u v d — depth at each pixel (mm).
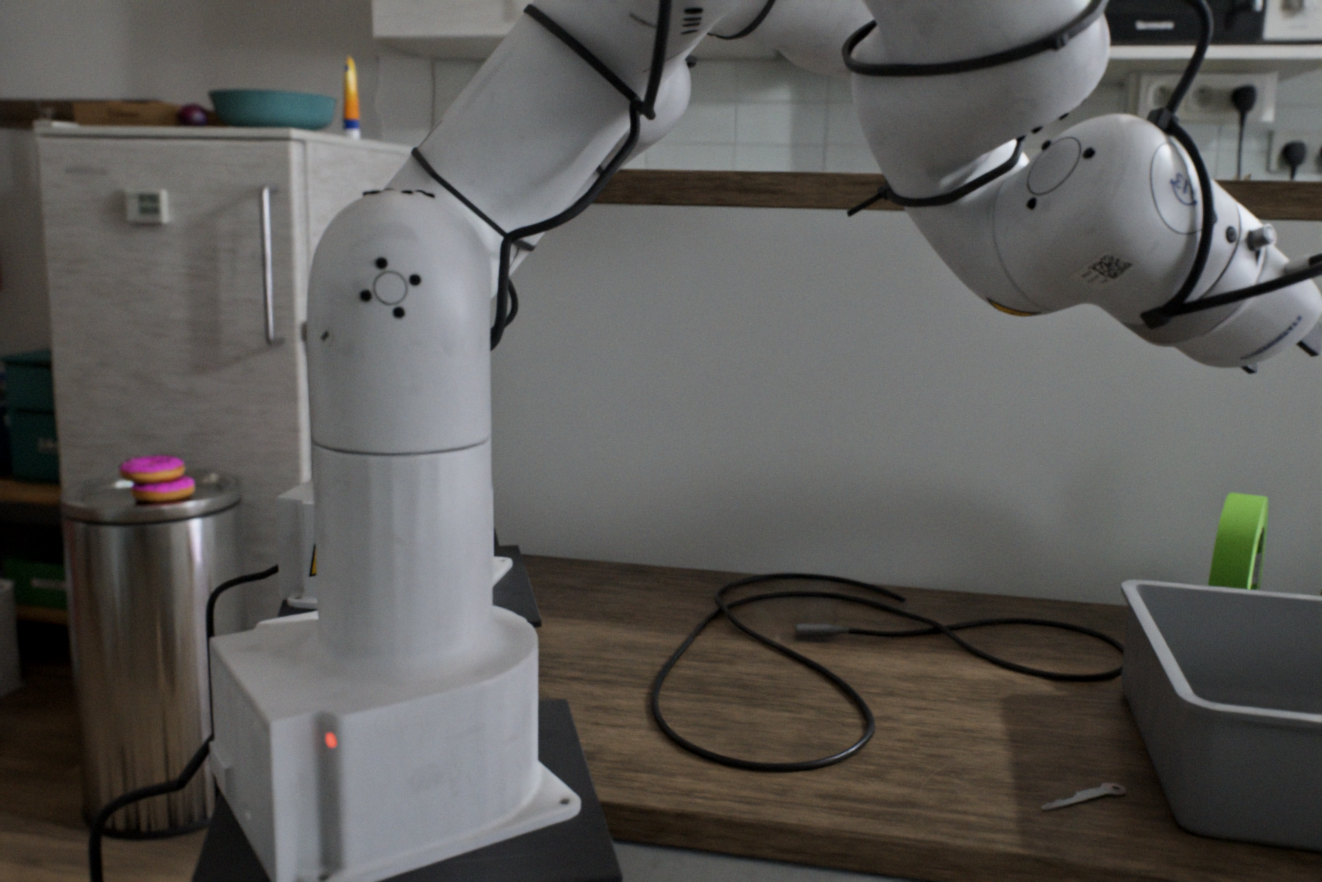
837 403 961
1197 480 915
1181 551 927
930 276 928
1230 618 748
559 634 841
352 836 460
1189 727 579
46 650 2802
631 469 1007
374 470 472
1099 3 480
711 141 2502
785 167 2480
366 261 455
